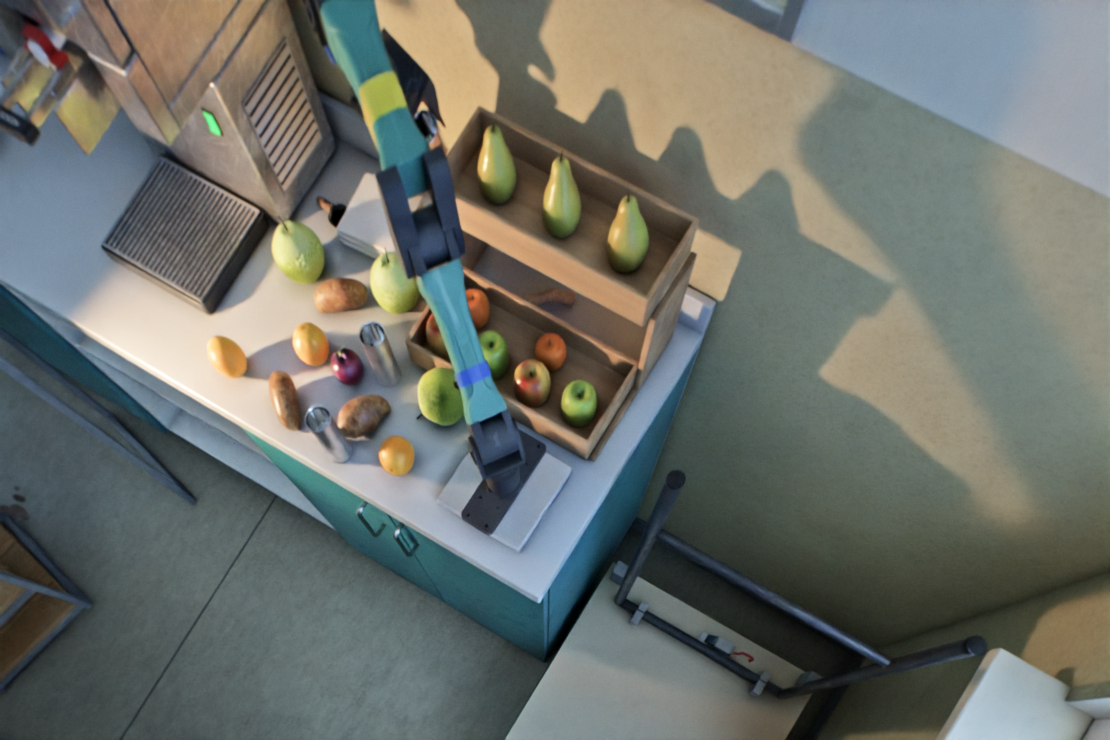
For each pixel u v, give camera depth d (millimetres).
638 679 1574
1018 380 817
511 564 1020
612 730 1569
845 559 1427
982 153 626
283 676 1958
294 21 942
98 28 704
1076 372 767
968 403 889
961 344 816
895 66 603
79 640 2006
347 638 1954
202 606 1989
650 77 734
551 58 779
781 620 1879
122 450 1665
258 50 873
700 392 1188
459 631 1935
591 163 879
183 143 1014
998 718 955
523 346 1026
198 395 1073
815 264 829
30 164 1122
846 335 900
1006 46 549
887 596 1470
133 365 1520
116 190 1108
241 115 902
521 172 876
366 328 961
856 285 823
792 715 1546
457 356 807
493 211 874
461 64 854
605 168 874
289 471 1329
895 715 1420
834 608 1671
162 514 2018
